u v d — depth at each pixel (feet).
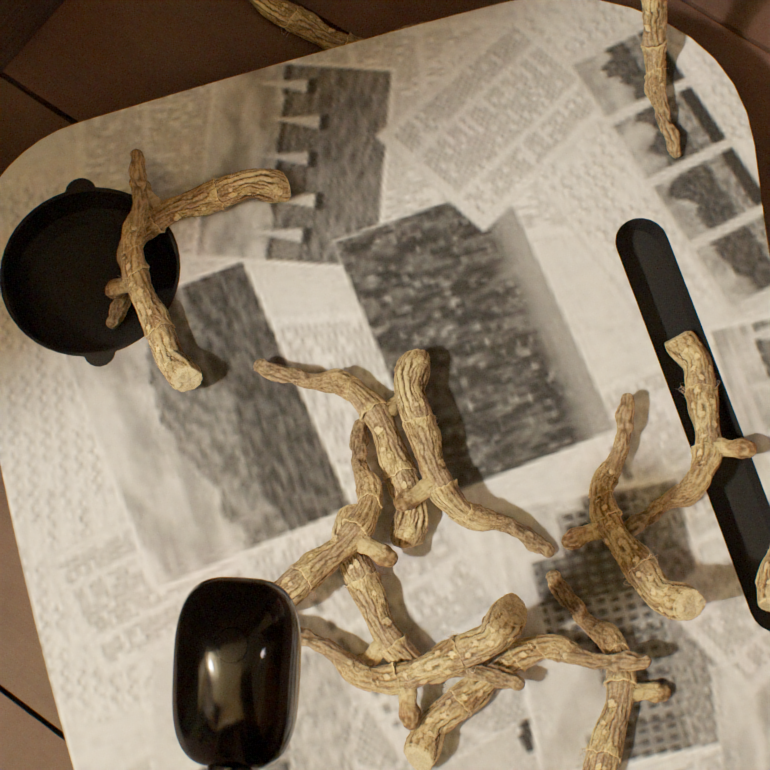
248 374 2.399
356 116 2.538
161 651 2.267
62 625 2.276
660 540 2.330
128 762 2.217
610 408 2.392
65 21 2.792
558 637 2.247
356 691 2.254
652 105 2.530
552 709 2.251
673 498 2.329
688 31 2.806
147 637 2.273
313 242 2.468
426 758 2.181
